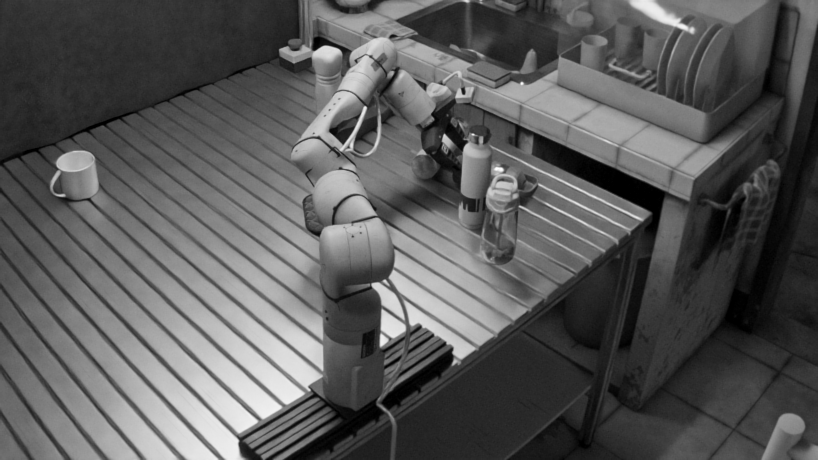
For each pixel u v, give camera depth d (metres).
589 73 2.259
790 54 2.156
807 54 2.122
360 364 1.363
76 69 2.299
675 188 1.957
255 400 1.478
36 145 2.289
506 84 2.386
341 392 1.394
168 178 2.131
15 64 2.185
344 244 1.287
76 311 1.711
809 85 2.129
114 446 1.396
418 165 2.048
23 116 2.245
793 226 2.374
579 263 1.736
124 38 2.351
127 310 1.709
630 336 2.436
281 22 2.676
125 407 1.476
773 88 2.223
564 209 1.907
